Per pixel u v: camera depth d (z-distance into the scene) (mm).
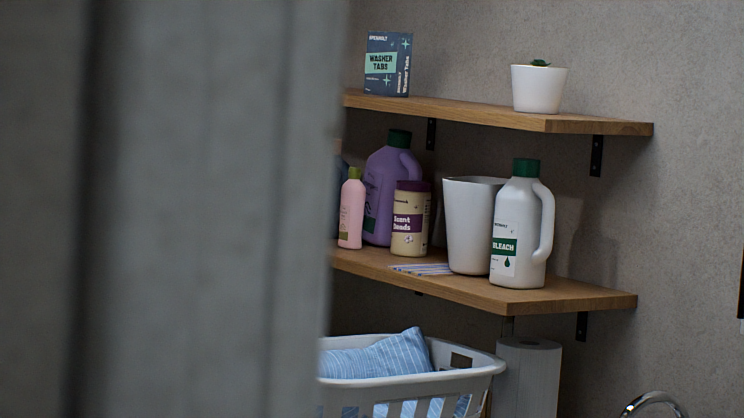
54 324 366
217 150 373
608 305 3130
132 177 355
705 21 3033
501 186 3230
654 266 3144
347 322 4017
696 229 3053
